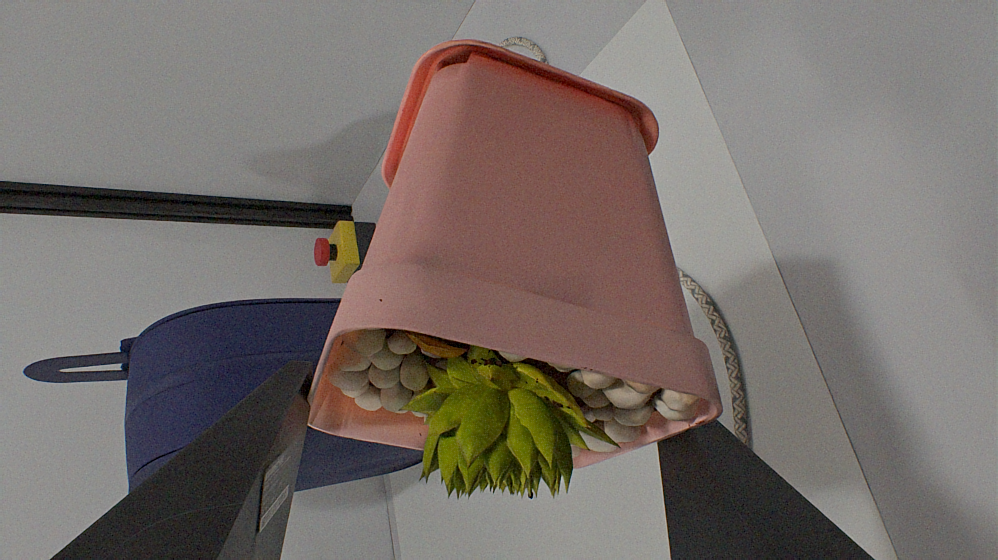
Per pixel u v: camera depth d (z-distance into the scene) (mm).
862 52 274
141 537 81
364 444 507
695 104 355
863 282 273
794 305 302
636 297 115
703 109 350
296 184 830
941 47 247
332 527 738
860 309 274
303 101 673
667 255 127
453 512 620
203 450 99
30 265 690
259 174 788
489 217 112
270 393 118
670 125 372
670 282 122
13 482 601
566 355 99
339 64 630
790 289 304
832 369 285
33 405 636
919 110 254
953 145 243
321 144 756
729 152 335
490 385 123
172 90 613
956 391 242
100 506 630
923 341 252
